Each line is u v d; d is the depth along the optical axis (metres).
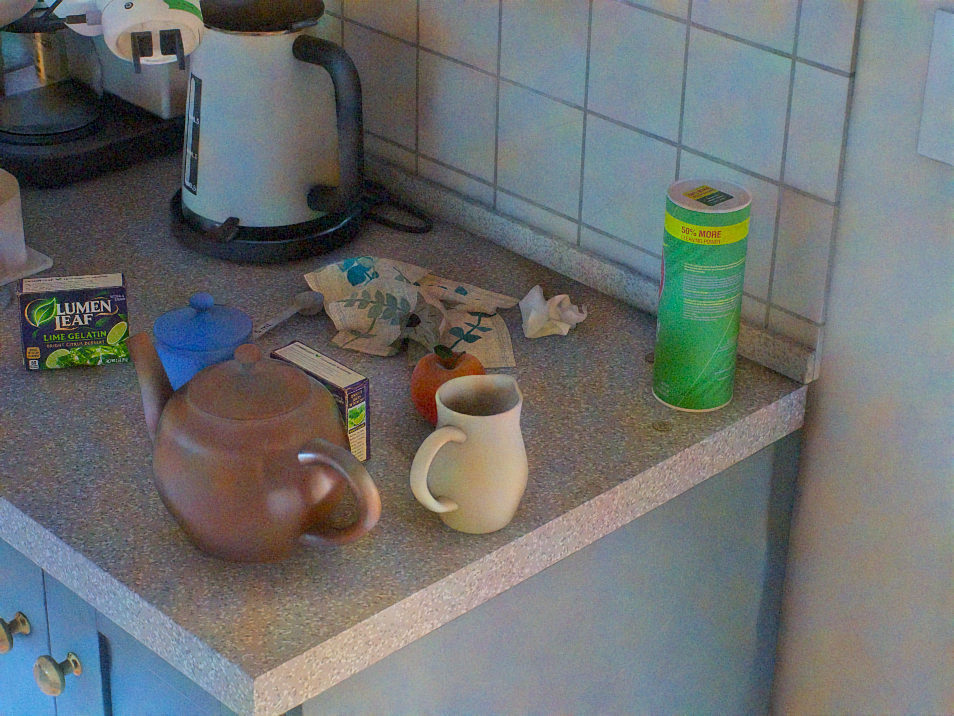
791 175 1.606
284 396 1.368
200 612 1.355
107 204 1.940
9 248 1.775
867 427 1.644
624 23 1.684
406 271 1.782
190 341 1.548
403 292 1.704
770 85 1.592
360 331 1.716
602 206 1.774
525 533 1.450
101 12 1.500
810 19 1.542
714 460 1.595
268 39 1.760
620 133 1.729
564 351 1.696
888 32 1.503
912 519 1.641
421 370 1.555
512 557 1.447
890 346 1.599
